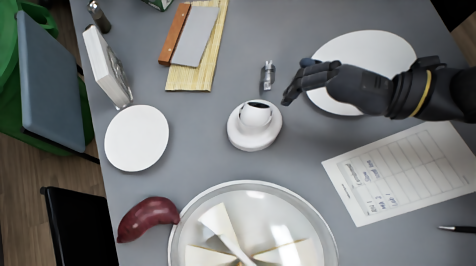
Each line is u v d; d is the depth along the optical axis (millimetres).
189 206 565
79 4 803
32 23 794
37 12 1101
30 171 1780
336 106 494
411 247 428
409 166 443
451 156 424
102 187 1539
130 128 651
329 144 494
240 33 593
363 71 350
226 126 575
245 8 597
